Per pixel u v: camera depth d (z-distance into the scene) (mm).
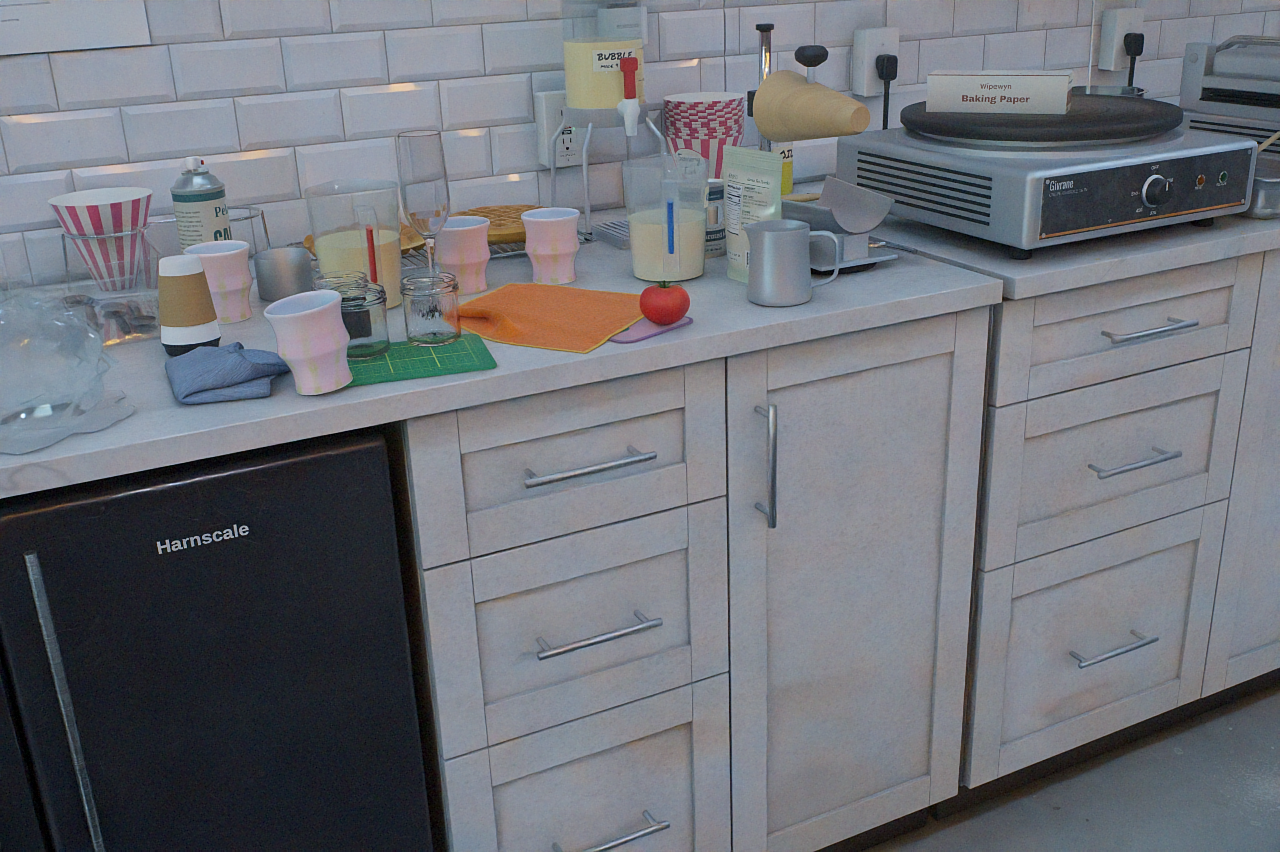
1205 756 2160
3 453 1170
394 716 1437
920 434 1670
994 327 1681
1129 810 2036
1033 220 1646
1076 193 1663
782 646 1674
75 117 1734
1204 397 1909
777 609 1650
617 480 1467
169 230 1833
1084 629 1950
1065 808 2046
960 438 1696
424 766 1577
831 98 1631
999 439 1730
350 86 1890
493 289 1666
